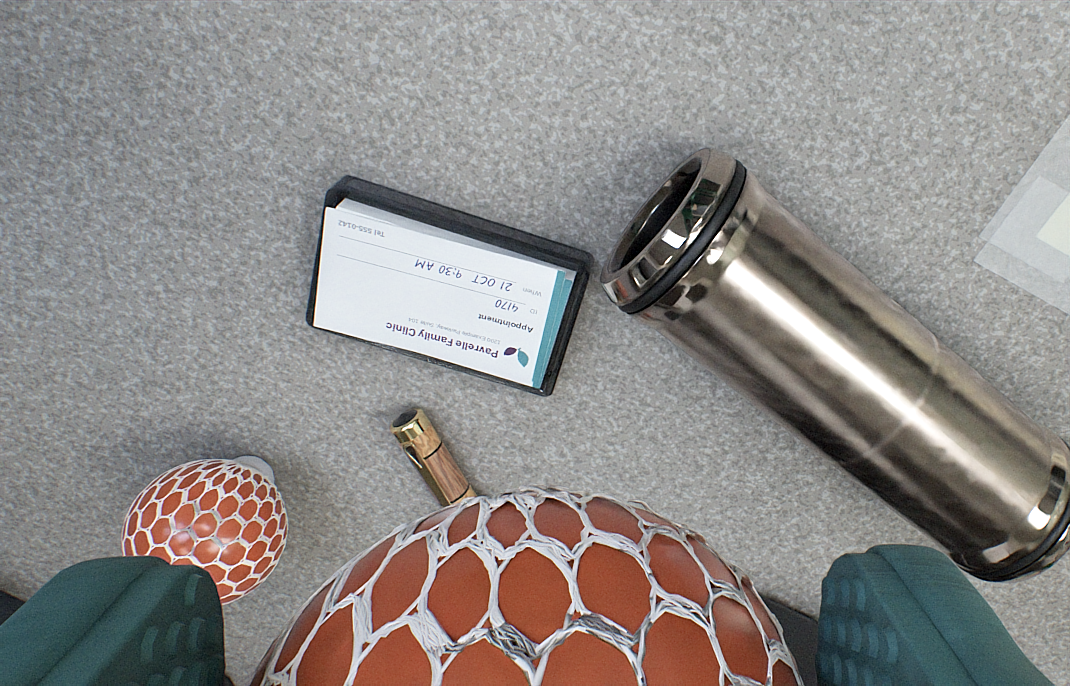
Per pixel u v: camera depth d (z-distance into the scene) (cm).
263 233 35.4
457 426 39.3
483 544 8.1
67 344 38.0
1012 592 42.8
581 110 32.9
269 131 33.5
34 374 38.7
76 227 35.5
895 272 35.4
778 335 29.6
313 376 38.4
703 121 32.9
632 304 29.7
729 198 28.8
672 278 28.5
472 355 35.4
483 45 31.9
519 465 40.2
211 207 35.0
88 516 42.2
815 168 33.6
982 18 31.0
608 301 36.4
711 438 39.2
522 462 40.1
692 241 28.2
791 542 41.8
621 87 32.4
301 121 33.3
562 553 8.1
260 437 39.9
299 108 33.1
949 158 33.3
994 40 31.4
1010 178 33.6
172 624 7.6
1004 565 33.6
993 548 33.4
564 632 7.5
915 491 32.4
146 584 7.6
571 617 7.6
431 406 38.9
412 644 7.4
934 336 33.3
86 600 7.1
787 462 39.7
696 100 32.6
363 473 40.6
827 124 32.9
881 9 31.0
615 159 33.7
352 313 34.7
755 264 29.0
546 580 7.9
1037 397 37.9
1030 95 32.2
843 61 31.8
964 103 32.4
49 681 6.3
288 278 36.3
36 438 40.2
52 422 39.8
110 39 32.2
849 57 31.8
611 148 33.5
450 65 32.3
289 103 33.0
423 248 33.4
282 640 8.3
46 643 6.6
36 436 40.2
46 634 6.7
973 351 36.9
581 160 33.7
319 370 38.2
